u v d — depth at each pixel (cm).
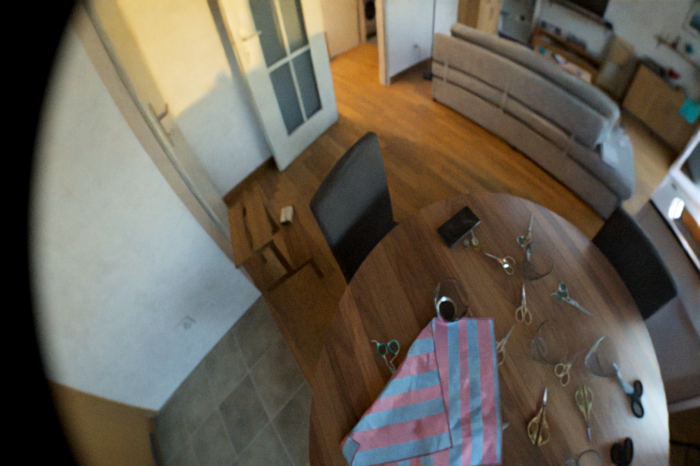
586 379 45.1
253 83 143.3
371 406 45.6
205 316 108.4
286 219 136.9
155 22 79.5
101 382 57.3
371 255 66.9
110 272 54.9
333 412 46.2
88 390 50.7
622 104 282.6
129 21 66.1
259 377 114.5
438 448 40.8
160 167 65.2
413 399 47.0
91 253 46.0
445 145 214.0
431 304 59.0
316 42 175.5
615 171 138.0
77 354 44.7
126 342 67.9
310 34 166.6
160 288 78.8
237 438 95.9
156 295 77.8
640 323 49.7
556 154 175.3
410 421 44.8
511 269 63.0
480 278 62.1
